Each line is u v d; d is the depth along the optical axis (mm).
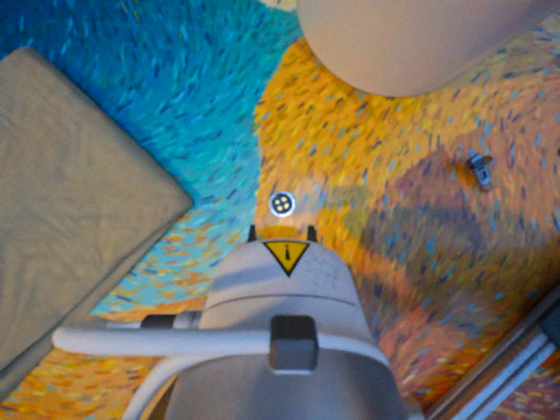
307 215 209
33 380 193
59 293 188
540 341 189
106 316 198
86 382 194
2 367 179
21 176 183
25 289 188
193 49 213
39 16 210
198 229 204
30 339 183
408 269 209
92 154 189
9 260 188
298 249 97
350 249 208
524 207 216
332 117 214
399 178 214
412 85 193
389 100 217
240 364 52
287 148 211
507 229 215
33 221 188
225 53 214
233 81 213
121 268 195
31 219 187
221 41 214
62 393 193
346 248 208
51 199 189
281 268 88
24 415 191
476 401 185
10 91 190
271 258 92
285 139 212
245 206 207
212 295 90
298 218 208
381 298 207
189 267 202
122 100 208
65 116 187
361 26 152
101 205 194
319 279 86
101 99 208
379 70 181
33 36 208
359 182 212
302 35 218
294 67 216
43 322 185
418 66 167
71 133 187
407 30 139
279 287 81
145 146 207
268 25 217
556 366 209
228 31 215
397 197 213
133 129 207
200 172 207
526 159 219
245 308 75
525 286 212
